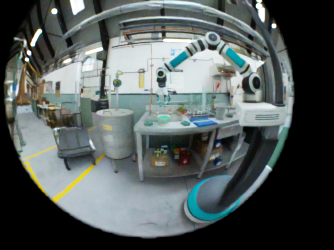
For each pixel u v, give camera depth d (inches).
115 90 45.50
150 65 54.79
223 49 13.07
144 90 51.08
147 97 55.96
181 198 16.13
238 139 23.47
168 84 54.49
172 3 95.16
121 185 25.02
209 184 14.59
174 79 53.94
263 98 7.79
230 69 40.59
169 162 37.37
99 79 208.13
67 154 25.54
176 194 19.16
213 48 15.39
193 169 28.55
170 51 54.47
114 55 59.52
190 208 7.38
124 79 58.07
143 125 29.54
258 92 7.74
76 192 10.36
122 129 35.82
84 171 26.99
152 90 52.00
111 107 58.97
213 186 12.68
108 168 35.87
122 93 58.06
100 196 14.68
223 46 12.90
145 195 20.13
